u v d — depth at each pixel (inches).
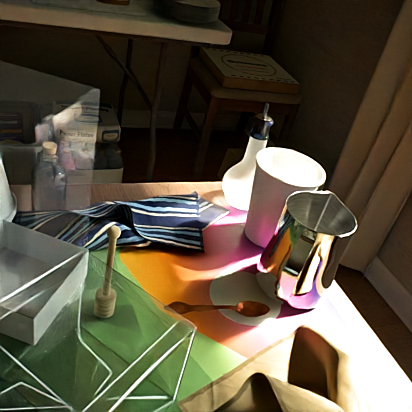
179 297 19.88
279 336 19.30
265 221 22.89
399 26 59.62
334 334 20.06
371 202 65.20
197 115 101.54
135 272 20.54
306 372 18.03
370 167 66.07
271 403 15.82
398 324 65.52
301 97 81.89
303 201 21.08
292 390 15.53
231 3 84.47
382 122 66.03
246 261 22.78
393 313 67.19
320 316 20.77
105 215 20.73
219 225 24.73
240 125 101.79
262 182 21.93
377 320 65.27
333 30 78.71
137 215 23.66
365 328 20.93
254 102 79.46
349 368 16.37
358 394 16.27
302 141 88.36
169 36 58.50
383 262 70.41
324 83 81.53
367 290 70.18
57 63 84.91
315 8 82.95
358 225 67.74
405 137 59.21
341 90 77.50
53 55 83.81
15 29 79.09
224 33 60.74
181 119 96.50
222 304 20.08
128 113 95.49
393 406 17.60
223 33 60.69
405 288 66.60
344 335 20.14
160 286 20.17
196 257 22.23
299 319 20.34
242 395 15.28
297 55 88.64
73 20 53.52
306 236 18.55
